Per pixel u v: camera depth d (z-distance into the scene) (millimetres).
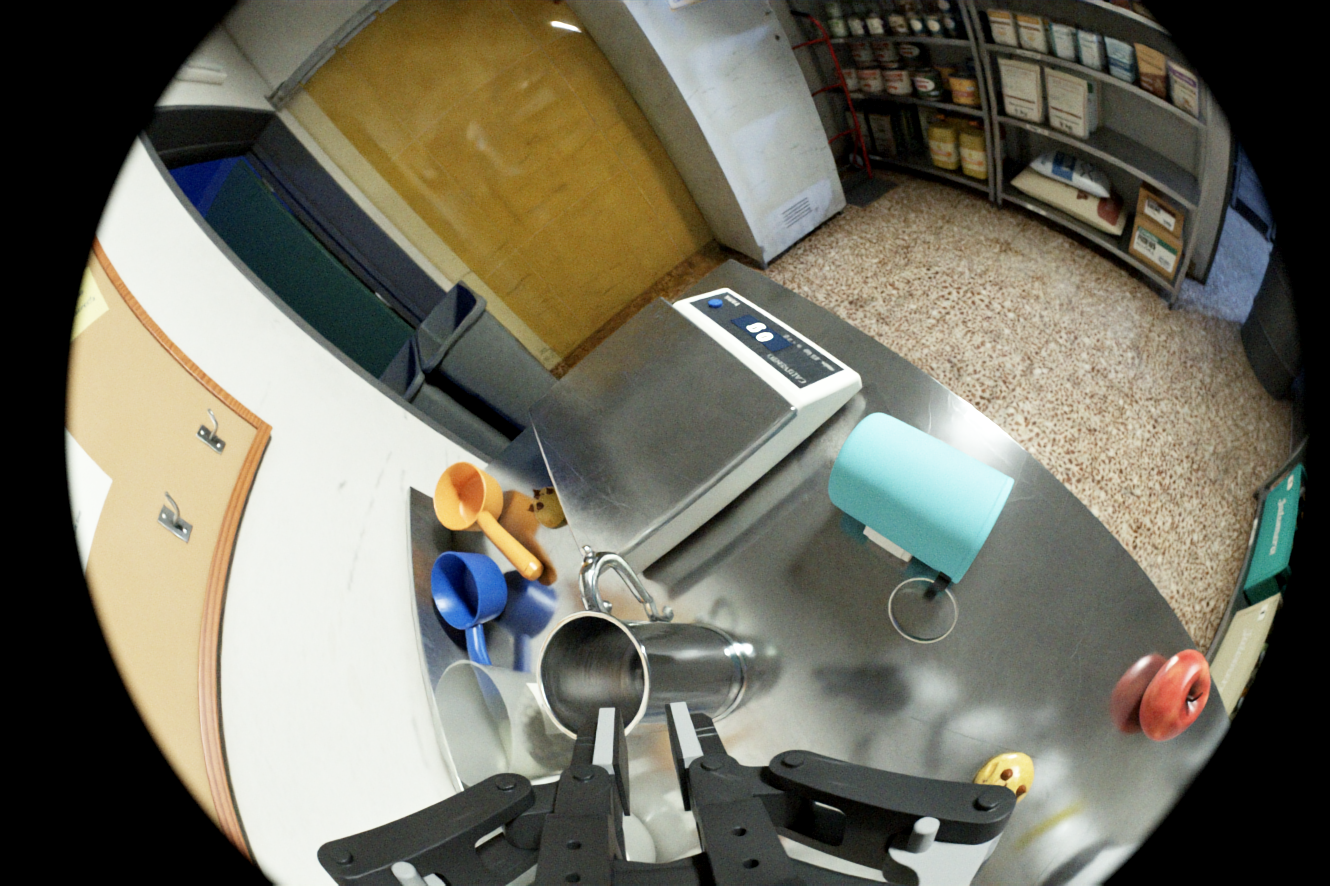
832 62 1609
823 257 1756
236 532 202
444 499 481
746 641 291
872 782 52
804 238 1895
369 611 327
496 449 1248
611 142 1524
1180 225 456
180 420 158
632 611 349
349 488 422
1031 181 1127
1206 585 303
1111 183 861
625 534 309
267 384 342
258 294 369
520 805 51
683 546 364
